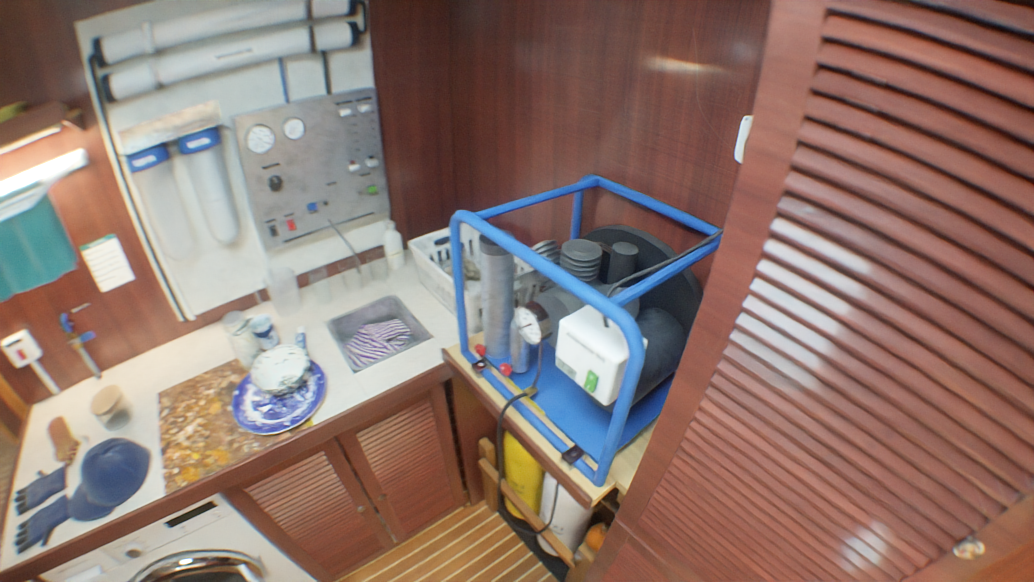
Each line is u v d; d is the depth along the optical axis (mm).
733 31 565
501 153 1196
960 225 205
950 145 196
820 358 340
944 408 241
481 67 1113
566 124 952
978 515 224
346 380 965
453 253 805
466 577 1342
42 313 689
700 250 645
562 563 1392
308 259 1231
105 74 574
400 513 1272
